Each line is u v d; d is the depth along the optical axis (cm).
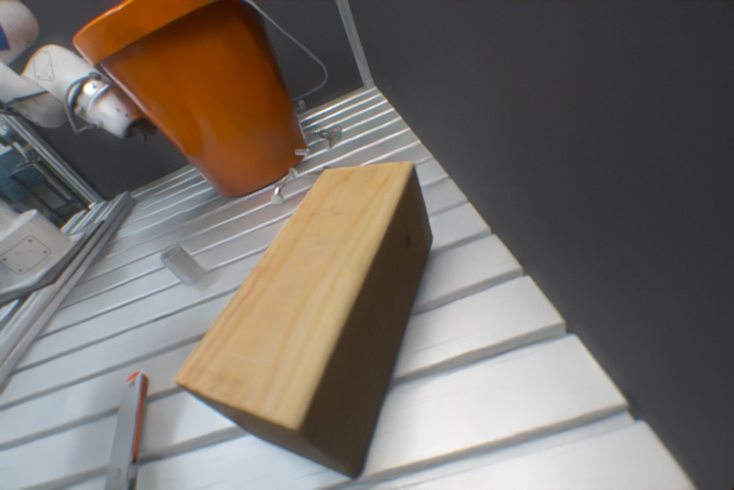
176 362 32.6
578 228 16.2
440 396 21.2
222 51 42.2
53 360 41.1
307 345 16.7
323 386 15.9
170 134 49.3
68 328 46.9
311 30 69.9
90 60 41.9
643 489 14.8
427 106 36.1
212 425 25.8
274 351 17.2
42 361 42.5
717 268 9.7
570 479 16.0
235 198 57.1
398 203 23.6
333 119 68.2
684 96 8.8
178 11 37.3
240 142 49.2
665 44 8.7
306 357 16.2
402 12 31.7
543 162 17.1
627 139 11.2
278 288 20.7
